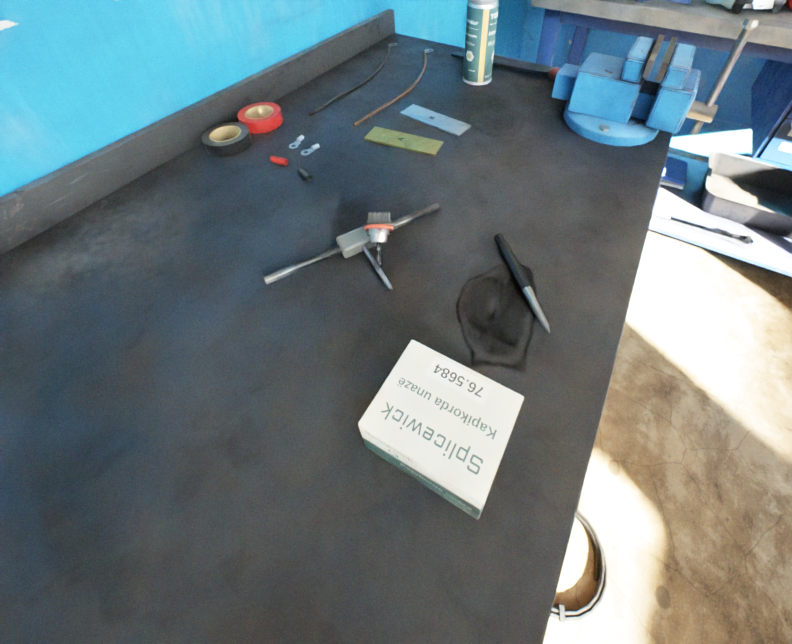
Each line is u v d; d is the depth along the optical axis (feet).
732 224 4.609
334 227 1.517
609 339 1.181
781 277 4.809
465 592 0.789
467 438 0.855
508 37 5.369
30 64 1.377
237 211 1.582
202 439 0.988
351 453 0.965
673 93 1.735
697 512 3.148
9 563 0.821
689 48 1.796
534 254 1.419
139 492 0.909
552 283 1.328
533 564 0.819
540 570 0.812
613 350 1.156
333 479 0.927
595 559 2.935
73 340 1.181
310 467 0.944
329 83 2.389
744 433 3.561
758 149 3.557
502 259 1.403
